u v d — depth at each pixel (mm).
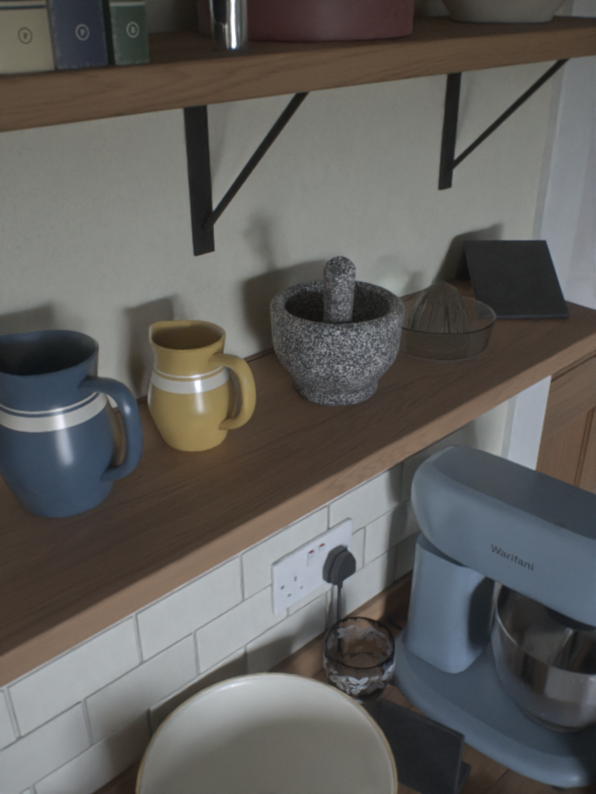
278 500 631
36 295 670
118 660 883
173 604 912
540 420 1399
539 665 948
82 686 858
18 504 628
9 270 645
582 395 2067
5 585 545
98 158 664
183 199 737
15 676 500
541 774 995
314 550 1055
